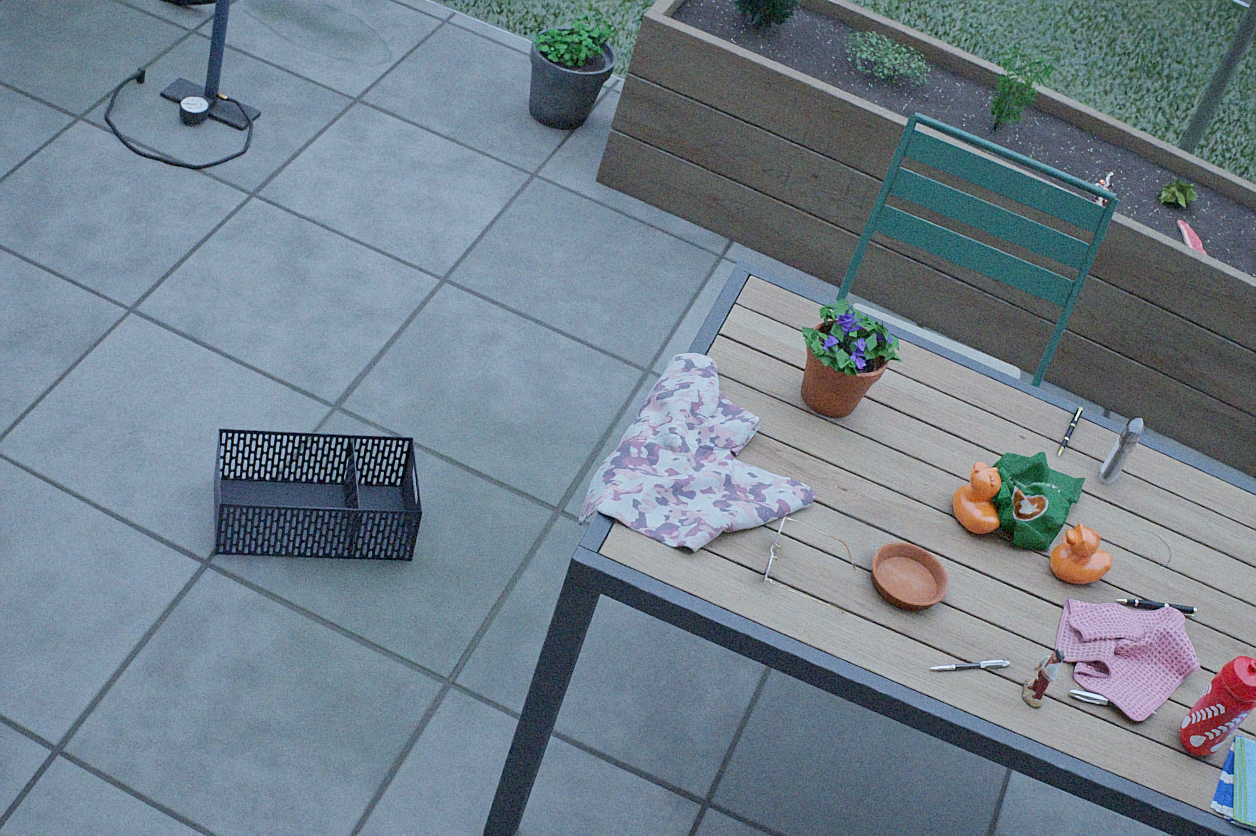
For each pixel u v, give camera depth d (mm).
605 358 3811
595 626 3248
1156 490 2807
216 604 3043
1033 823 3170
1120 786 2315
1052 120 4212
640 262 4093
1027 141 4098
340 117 4210
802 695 3259
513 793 2740
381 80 4370
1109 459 2758
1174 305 3928
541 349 3776
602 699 3127
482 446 3513
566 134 4405
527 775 2698
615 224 4176
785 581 2437
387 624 3118
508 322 3813
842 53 4164
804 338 2846
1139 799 2307
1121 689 2440
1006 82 3992
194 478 3241
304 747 2876
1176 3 6116
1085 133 4215
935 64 4257
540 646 3177
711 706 3183
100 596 2979
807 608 2409
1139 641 2489
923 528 2590
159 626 2972
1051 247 3217
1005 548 2606
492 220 4065
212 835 2701
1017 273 3238
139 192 3805
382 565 3215
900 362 2869
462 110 4363
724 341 2787
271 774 2817
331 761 2871
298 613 3081
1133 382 4093
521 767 2690
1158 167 4196
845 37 4233
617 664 3196
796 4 4294
